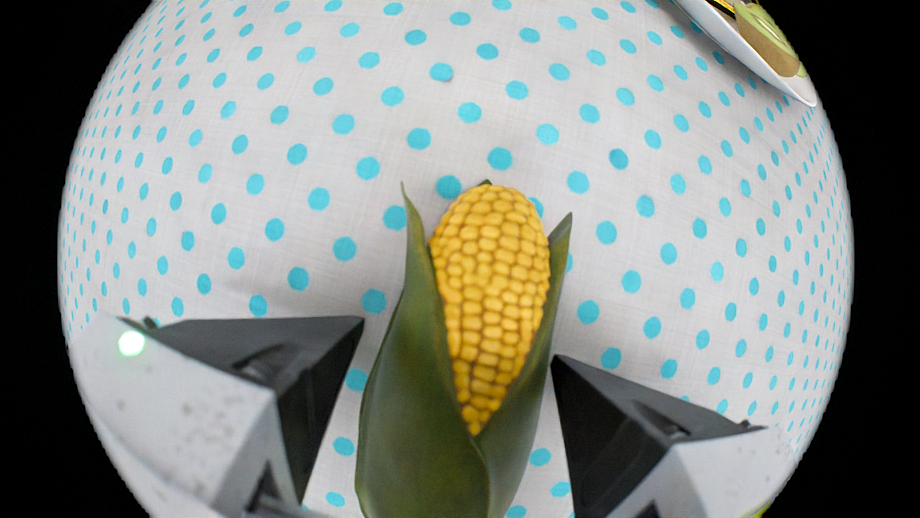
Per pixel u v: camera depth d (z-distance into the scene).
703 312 0.145
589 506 0.061
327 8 0.146
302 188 0.144
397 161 0.144
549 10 0.147
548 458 0.142
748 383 0.144
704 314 0.145
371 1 0.146
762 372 0.145
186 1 0.146
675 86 0.147
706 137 0.147
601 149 0.146
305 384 0.056
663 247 0.145
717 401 0.144
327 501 0.140
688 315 0.145
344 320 0.095
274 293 0.142
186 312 0.141
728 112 0.148
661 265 0.145
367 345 0.142
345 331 0.084
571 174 0.145
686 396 0.144
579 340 0.144
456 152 0.145
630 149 0.146
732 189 0.147
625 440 0.059
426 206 0.144
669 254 0.145
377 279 0.143
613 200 0.145
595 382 0.081
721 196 0.146
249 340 0.058
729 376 0.144
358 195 0.144
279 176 0.143
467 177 0.145
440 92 0.145
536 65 0.146
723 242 0.146
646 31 0.148
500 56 0.146
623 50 0.147
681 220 0.146
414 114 0.145
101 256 0.141
